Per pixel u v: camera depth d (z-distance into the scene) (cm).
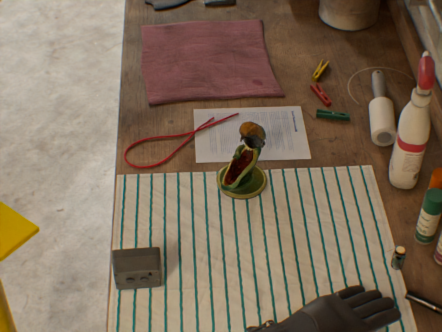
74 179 274.5
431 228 139.6
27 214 262.3
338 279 136.8
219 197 150.8
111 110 301.7
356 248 142.1
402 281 136.8
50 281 242.4
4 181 273.3
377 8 192.2
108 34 338.2
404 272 138.4
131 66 180.6
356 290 132.2
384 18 196.2
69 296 238.4
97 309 235.1
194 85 175.0
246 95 172.7
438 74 169.0
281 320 130.6
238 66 180.5
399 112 170.0
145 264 129.4
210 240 143.0
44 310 234.6
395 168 150.5
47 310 234.6
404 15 186.6
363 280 136.8
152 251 130.6
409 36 181.6
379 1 191.5
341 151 160.8
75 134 291.5
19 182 273.1
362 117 168.6
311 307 127.6
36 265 246.8
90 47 331.2
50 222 259.9
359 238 143.8
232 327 129.5
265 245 142.3
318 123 167.0
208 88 174.3
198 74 178.1
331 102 170.6
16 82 313.4
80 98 306.7
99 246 252.7
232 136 163.5
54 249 251.6
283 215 147.6
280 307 132.5
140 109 169.6
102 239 254.9
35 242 253.6
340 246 142.3
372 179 154.9
